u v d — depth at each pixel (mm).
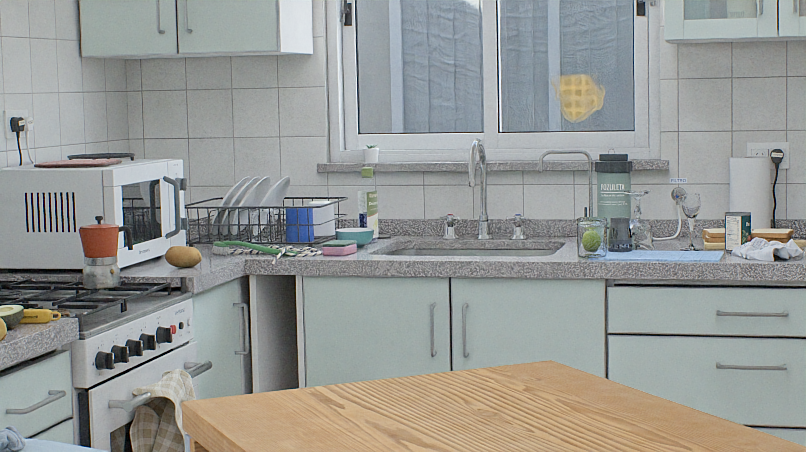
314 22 4221
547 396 1624
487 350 3597
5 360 2518
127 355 2930
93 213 3439
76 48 4059
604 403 1582
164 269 3526
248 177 4089
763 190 3832
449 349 3620
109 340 2920
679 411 1535
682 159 4000
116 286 3229
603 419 1507
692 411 1534
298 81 4252
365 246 3937
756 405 3447
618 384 1680
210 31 3952
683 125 3990
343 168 4211
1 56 3652
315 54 4230
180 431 2993
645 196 4036
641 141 4059
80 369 2824
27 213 3479
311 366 3716
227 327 3643
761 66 3923
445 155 4194
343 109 4304
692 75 3971
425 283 3618
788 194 3940
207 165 4349
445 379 1732
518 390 1660
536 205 4115
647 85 4039
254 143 4305
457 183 4165
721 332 3450
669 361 3488
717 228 3809
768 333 3423
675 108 3991
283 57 4256
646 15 4020
